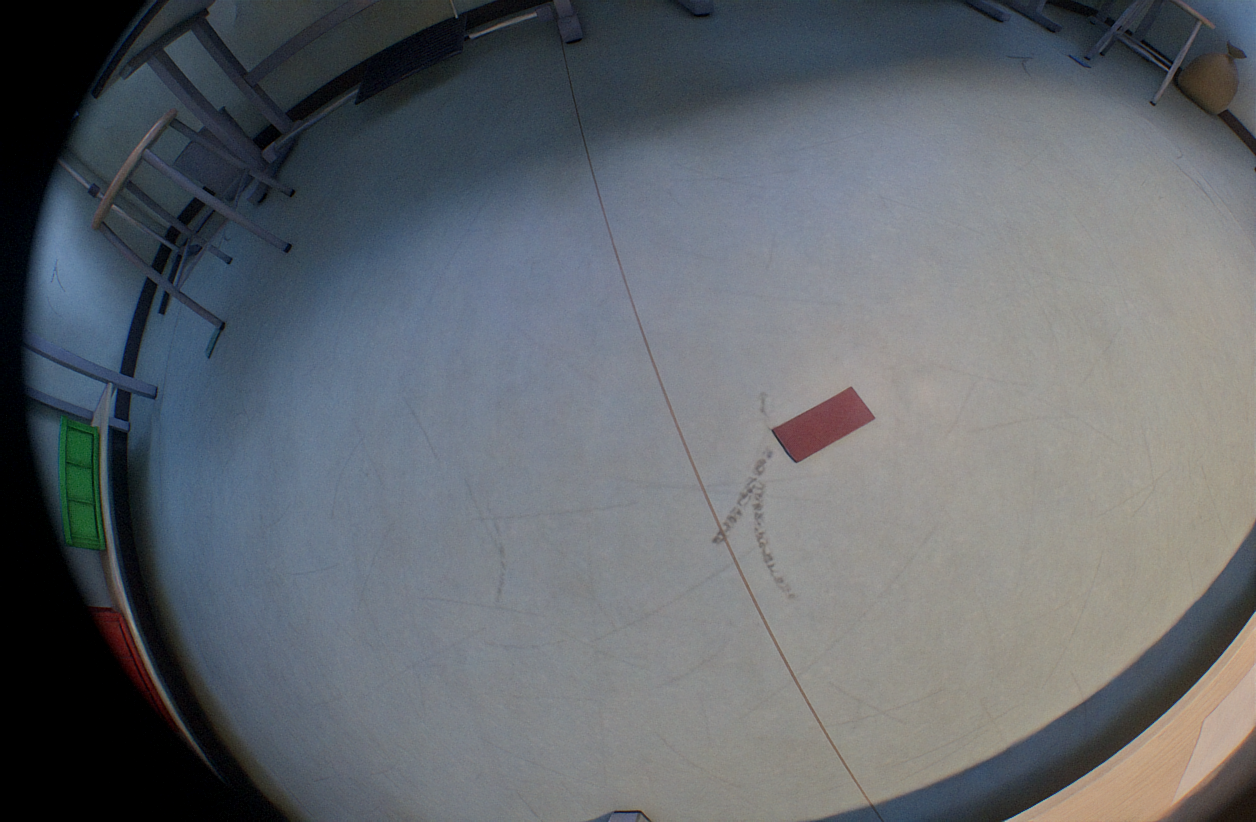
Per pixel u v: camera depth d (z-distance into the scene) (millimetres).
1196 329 417
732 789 220
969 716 249
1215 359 397
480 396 387
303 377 392
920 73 621
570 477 358
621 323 417
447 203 494
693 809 203
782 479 359
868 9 771
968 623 298
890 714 260
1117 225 485
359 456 356
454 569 316
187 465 310
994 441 368
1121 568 301
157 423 330
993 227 469
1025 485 349
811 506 350
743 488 356
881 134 533
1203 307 432
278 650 214
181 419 345
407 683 247
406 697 237
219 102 401
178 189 489
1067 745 200
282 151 616
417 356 404
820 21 714
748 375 396
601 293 430
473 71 674
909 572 323
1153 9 709
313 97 704
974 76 634
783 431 370
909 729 249
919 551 330
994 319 418
